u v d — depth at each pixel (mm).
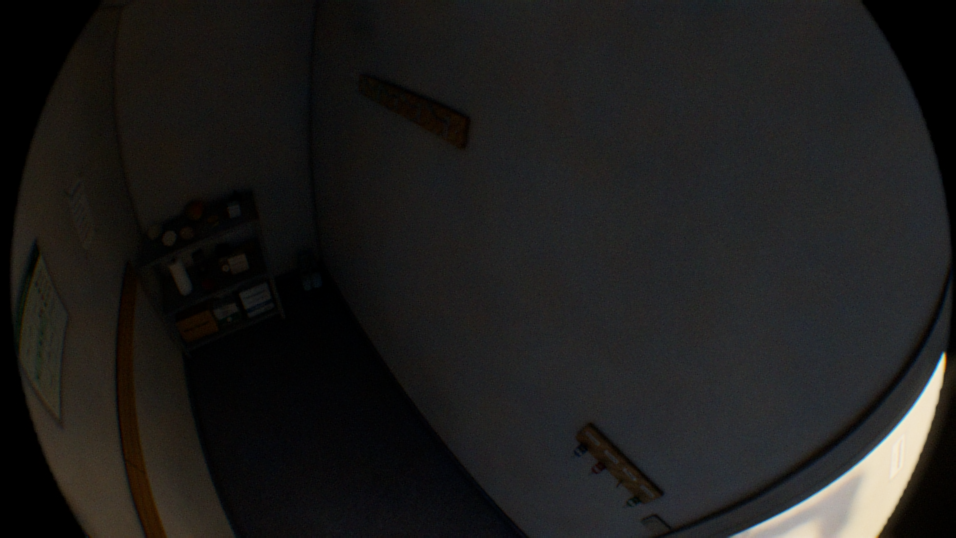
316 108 1762
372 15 976
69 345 380
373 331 2084
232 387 1757
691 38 347
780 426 399
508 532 1495
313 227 2466
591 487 899
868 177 195
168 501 643
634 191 546
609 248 629
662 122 455
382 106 1118
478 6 628
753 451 452
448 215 1014
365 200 1499
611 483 821
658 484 679
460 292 1104
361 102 1244
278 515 1277
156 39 768
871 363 229
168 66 962
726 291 460
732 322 463
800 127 272
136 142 1064
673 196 490
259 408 1722
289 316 2295
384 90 939
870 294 230
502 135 740
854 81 151
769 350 410
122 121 896
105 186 816
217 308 1860
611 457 772
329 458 1631
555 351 845
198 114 1322
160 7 628
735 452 489
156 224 1387
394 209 1286
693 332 531
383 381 2091
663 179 494
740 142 364
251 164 1807
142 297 1234
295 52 1525
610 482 823
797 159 296
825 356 316
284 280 2539
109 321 751
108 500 263
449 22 717
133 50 671
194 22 904
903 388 143
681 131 436
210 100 1330
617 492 810
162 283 1691
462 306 1123
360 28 1072
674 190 485
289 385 1902
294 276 2590
